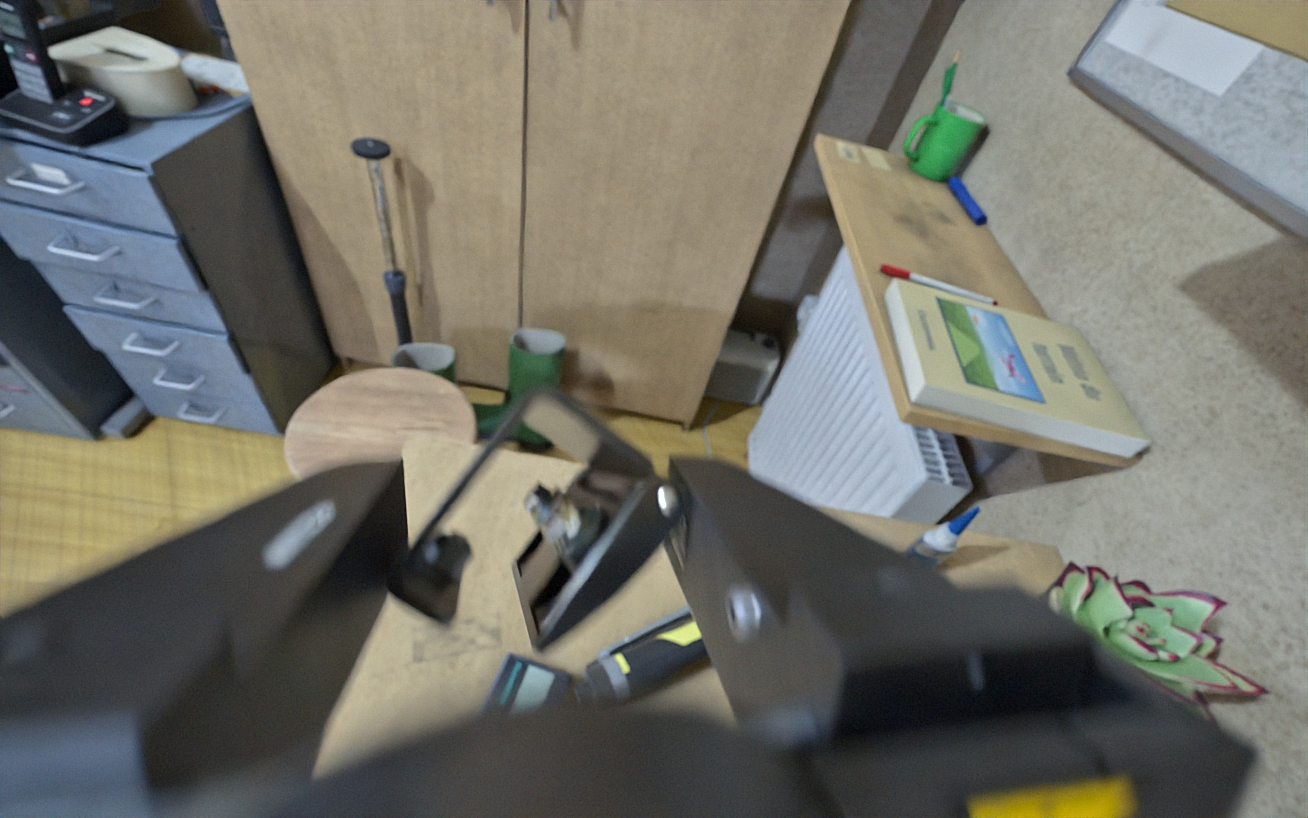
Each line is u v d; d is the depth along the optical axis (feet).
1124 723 0.194
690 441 5.368
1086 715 0.232
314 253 4.063
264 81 3.218
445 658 1.261
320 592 0.255
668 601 1.471
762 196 3.561
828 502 3.059
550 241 3.889
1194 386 1.597
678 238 3.818
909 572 0.294
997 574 1.769
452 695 1.215
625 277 4.076
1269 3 0.779
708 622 0.342
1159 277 1.763
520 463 1.656
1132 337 1.813
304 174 3.616
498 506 1.547
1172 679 1.186
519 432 4.749
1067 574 1.409
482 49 3.012
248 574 0.248
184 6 4.017
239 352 3.722
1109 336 1.897
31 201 2.930
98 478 3.927
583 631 1.371
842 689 0.192
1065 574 1.407
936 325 1.787
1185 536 1.547
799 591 0.227
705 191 3.558
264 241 3.716
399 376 3.239
